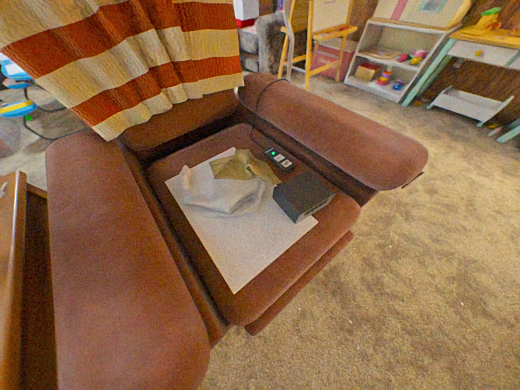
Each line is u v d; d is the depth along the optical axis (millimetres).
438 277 783
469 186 1073
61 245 295
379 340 663
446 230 911
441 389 584
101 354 207
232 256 406
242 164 571
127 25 415
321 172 590
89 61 401
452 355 632
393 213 980
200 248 427
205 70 575
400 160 396
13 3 317
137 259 283
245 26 2032
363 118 485
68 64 399
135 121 530
